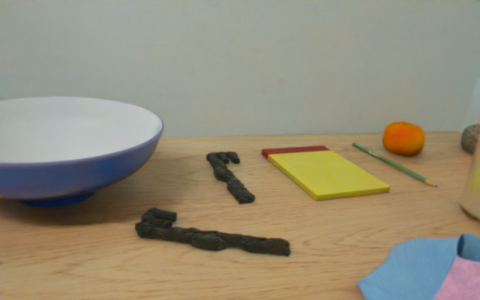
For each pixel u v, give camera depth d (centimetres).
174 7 55.7
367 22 65.5
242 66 61.7
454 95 76.6
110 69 56.1
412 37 69.1
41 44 52.4
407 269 32.6
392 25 67.1
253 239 34.2
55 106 48.0
